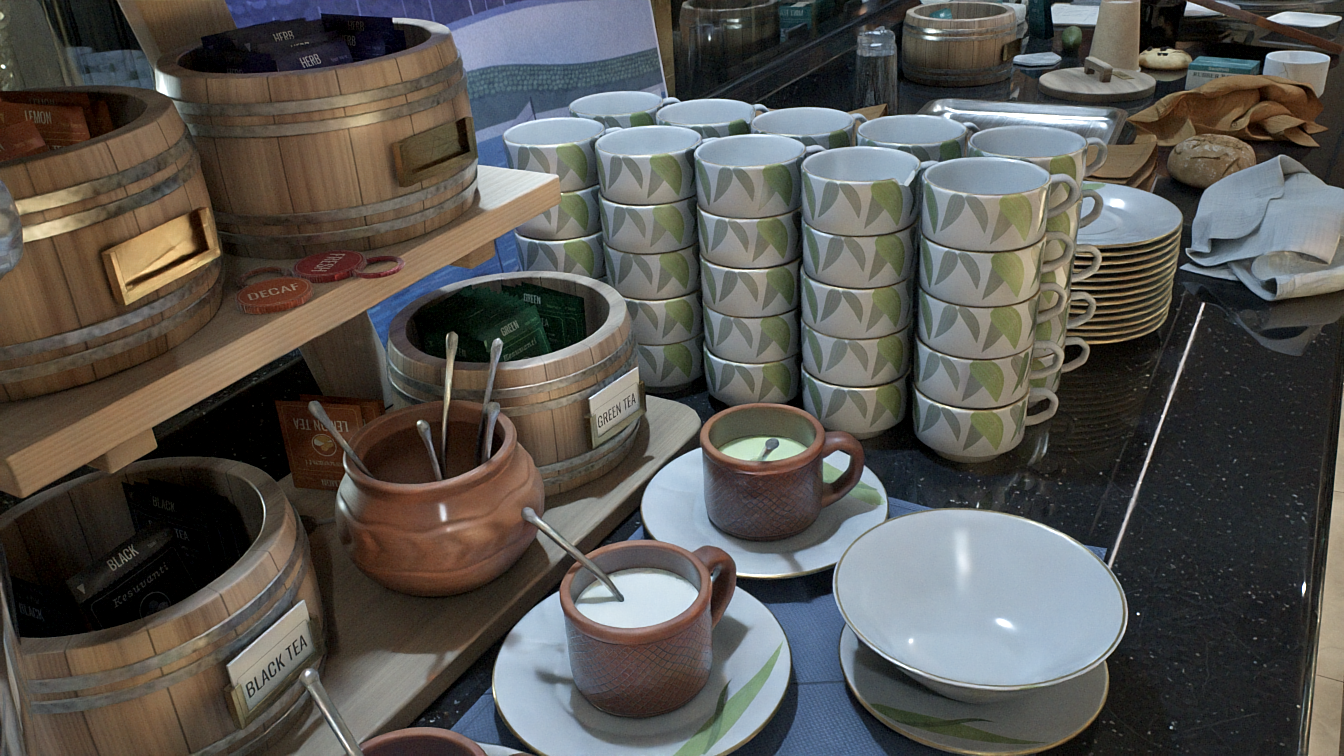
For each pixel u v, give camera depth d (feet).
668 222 2.970
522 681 2.151
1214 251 3.853
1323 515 2.584
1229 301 3.590
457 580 2.235
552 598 2.351
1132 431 2.932
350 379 3.116
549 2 3.967
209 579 2.179
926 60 6.187
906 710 2.054
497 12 3.738
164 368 1.806
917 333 2.784
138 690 1.795
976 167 2.716
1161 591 2.366
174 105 1.916
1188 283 3.730
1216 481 2.710
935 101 5.694
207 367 1.843
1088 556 2.145
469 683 2.236
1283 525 2.543
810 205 2.706
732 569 2.206
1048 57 6.604
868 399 2.863
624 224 2.984
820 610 2.362
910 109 5.832
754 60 6.159
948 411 2.746
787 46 6.432
